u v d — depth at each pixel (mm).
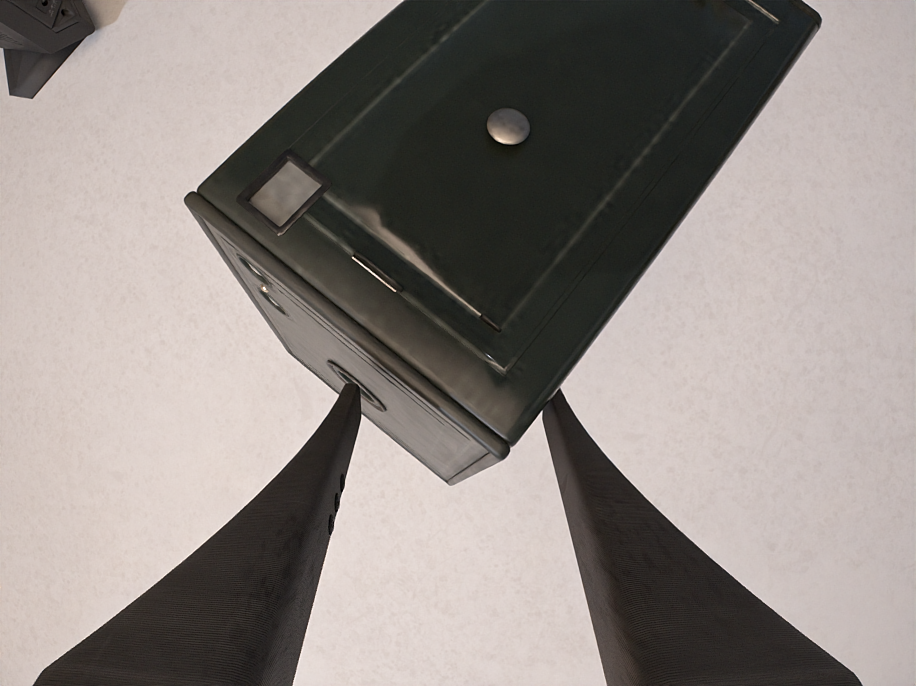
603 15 147
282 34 388
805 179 350
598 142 138
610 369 362
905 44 342
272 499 101
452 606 371
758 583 350
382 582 376
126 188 400
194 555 87
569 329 126
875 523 342
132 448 397
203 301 392
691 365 357
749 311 353
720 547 353
